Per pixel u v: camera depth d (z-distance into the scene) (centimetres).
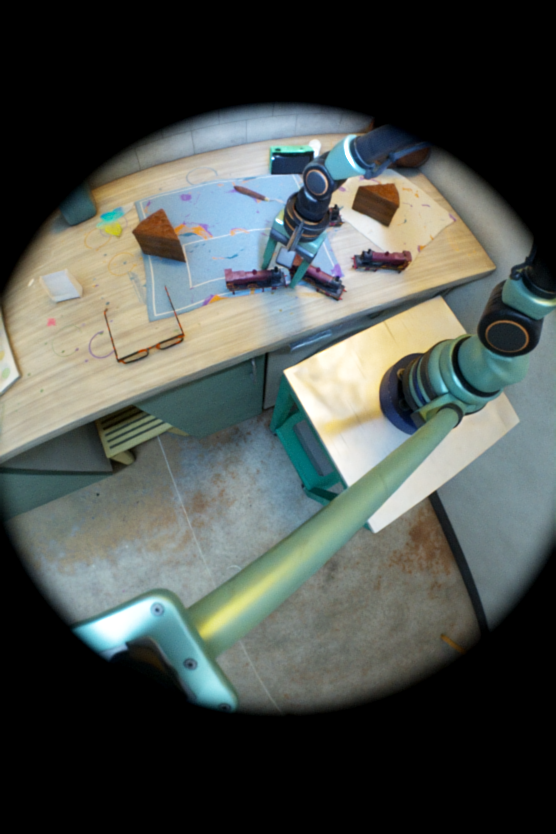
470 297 75.3
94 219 55.1
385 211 58.3
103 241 53.8
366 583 127.1
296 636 118.7
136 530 122.9
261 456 136.3
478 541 110.8
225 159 62.7
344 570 127.7
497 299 28.6
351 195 63.0
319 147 64.3
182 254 51.4
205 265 54.3
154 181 59.1
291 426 118.7
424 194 66.4
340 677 115.2
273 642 117.1
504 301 27.0
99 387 46.9
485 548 107.3
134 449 131.2
